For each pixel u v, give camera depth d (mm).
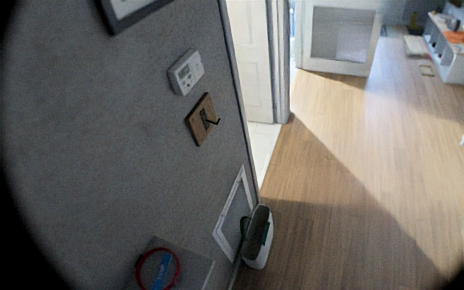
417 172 1920
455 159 1956
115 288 501
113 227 494
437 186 1792
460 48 2564
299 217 1758
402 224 1612
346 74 3103
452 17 3293
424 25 4049
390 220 1649
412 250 1461
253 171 1519
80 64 383
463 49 2547
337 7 2590
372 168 2012
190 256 590
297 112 2655
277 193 1931
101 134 446
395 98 2673
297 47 3145
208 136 887
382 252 1488
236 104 1112
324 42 2932
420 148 2105
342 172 2017
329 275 1428
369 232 1607
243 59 2067
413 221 1614
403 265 1399
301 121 2540
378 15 2475
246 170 1418
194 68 681
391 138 2239
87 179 423
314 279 1421
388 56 3388
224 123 1011
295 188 1949
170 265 574
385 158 2073
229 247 1279
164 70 603
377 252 1494
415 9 3944
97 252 452
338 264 1473
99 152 445
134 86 514
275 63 2034
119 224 512
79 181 406
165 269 523
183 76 639
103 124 448
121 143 498
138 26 497
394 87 2828
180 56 658
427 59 3245
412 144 2152
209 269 562
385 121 2417
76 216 402
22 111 298
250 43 1946
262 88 2228
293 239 1638
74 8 354
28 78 301
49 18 317
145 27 518
